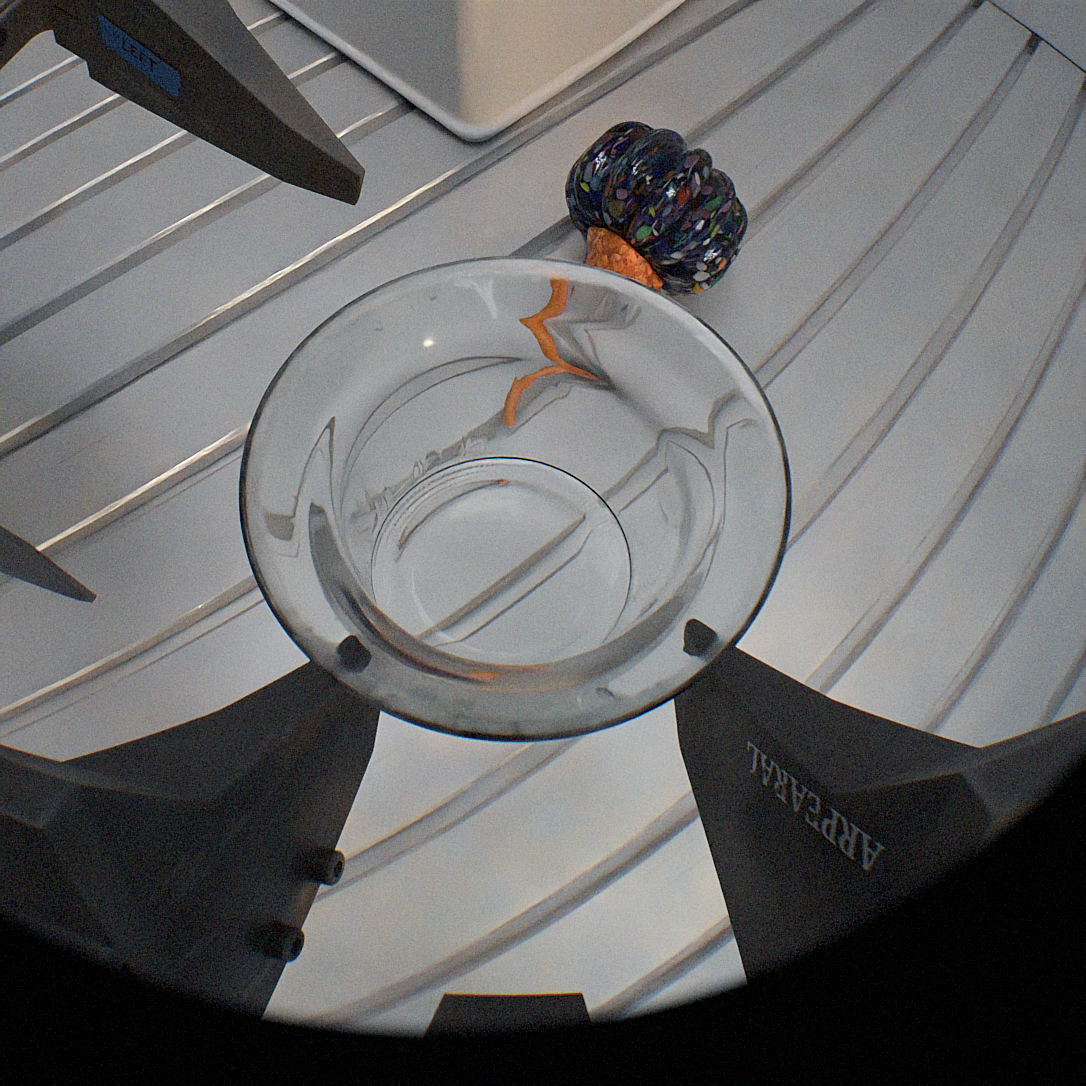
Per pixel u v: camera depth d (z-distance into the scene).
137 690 0.218
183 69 0.149
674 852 0.173
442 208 0.363
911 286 0.321
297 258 0.347
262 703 0.075
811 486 0.264
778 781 0.056
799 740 0.058
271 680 0.224
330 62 0.439
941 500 0.251
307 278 0.354
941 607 0.220
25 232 0.367
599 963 0.143
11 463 0.277
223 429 0.292
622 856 0.182
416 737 0.211
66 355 0.313
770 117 0.396
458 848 0.181
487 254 0.345
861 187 0.362
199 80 0.147
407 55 0.383
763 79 0.419
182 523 0.264
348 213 0.363
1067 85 0.412
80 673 0.220
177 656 0.228
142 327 0.323
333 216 0.362
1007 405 0.274
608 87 0.425
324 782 0.074
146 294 0.334
